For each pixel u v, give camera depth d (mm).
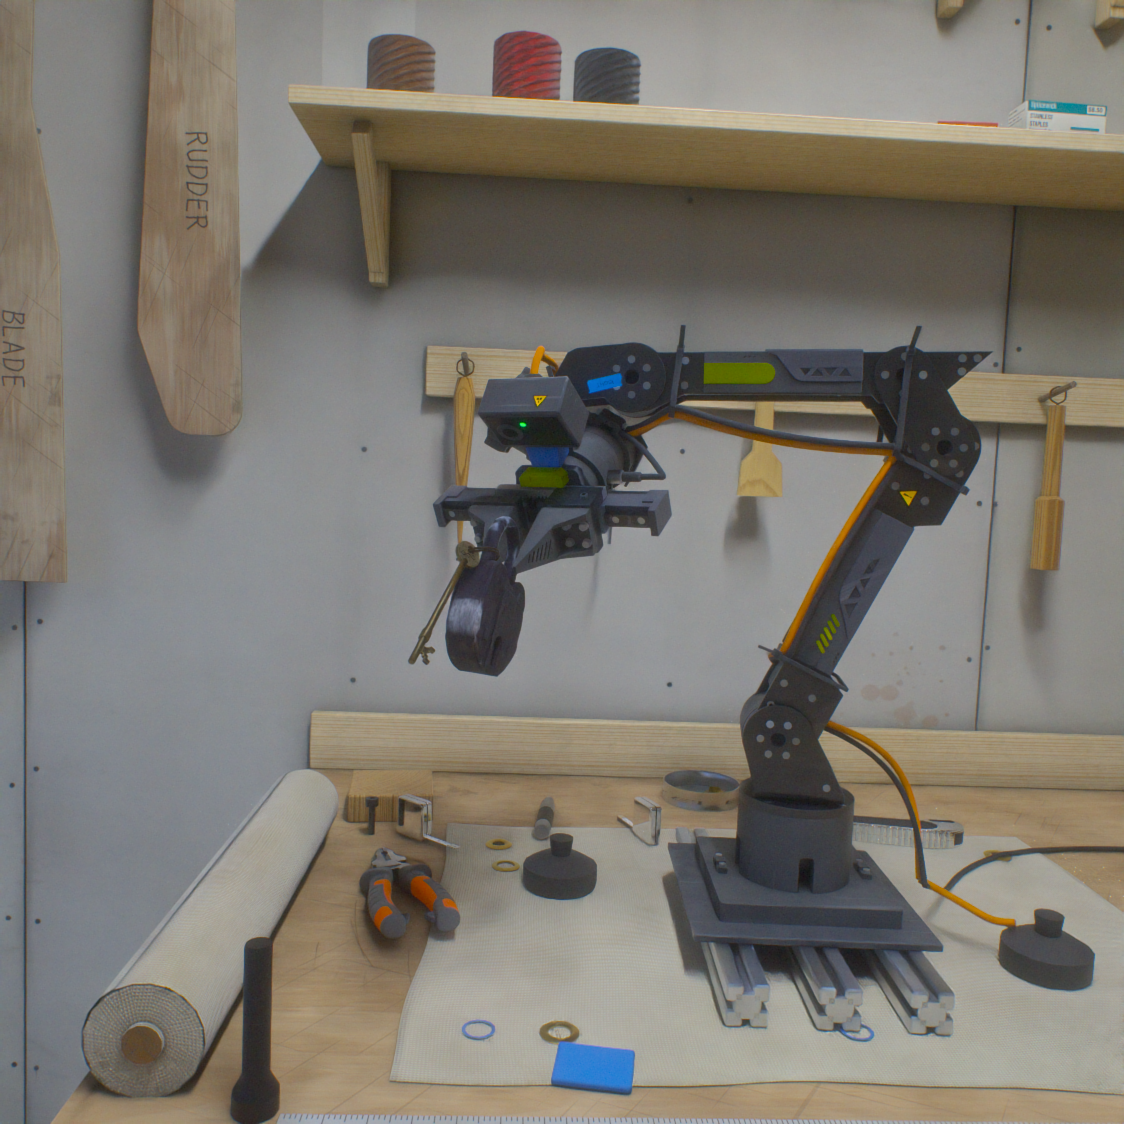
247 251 1179
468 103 984
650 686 1243
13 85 1092
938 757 1245
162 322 1119
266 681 1221
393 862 888
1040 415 1216
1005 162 1060
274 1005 670
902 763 1244
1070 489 1247
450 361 1179
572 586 1229
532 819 1061
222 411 1130
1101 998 725
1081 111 1092
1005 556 1250
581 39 1177
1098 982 749
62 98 1156
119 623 1207
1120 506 1252
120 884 1233
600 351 772
